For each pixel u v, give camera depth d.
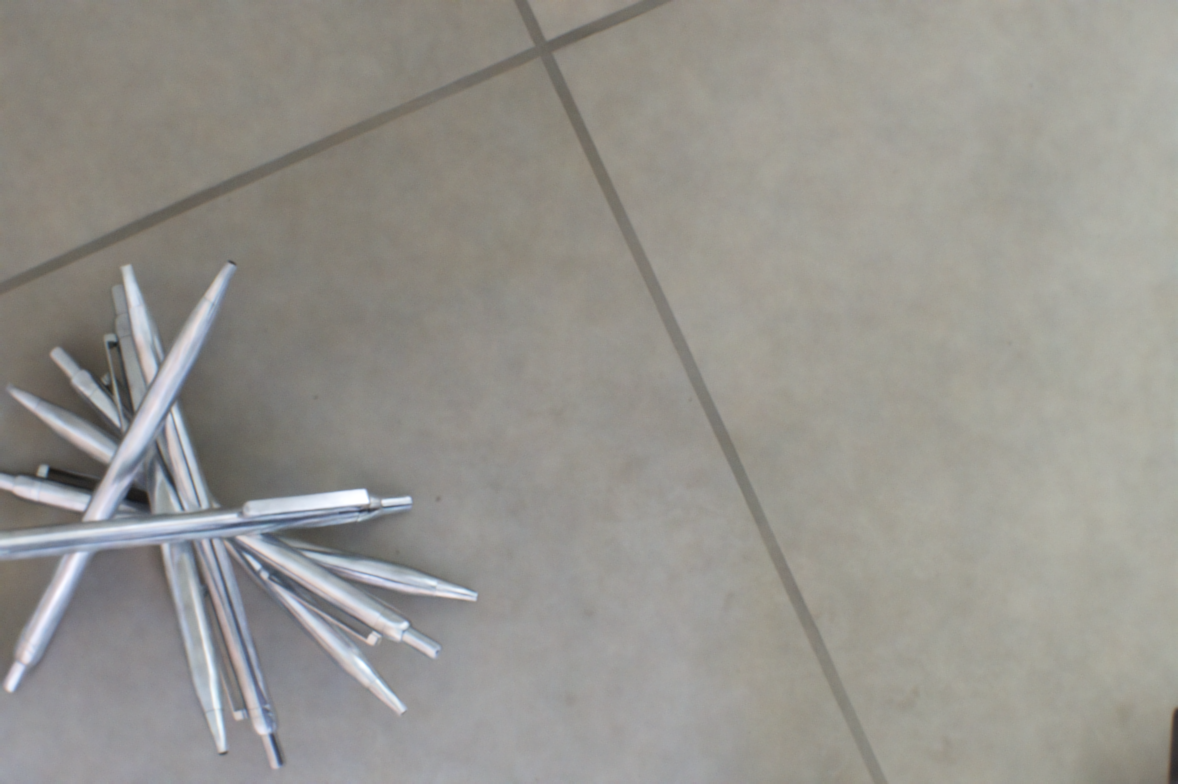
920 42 0.719
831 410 0.708
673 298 0.710
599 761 0.697
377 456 0.704
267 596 0.700
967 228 0.714
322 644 0.679
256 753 0.695
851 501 0.706
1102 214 0.715
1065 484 0.707
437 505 0.703
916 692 0.700
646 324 0.710
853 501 0.706
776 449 0.707
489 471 0.705
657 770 0.697
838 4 0.720
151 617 0.699
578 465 0.705
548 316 0.709
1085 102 0.719
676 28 0.718
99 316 0.707
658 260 0.711
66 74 0.714
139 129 0.713
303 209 0.711
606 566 0.702
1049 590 0.704
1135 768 0.699
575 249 0.711
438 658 0.699
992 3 0.721
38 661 0.697
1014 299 0.712
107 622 0.698
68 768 0.694
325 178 0.712
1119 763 0.699
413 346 0.708
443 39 0.717
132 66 0.714
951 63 0.719
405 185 0.712
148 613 0.699
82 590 0.699
